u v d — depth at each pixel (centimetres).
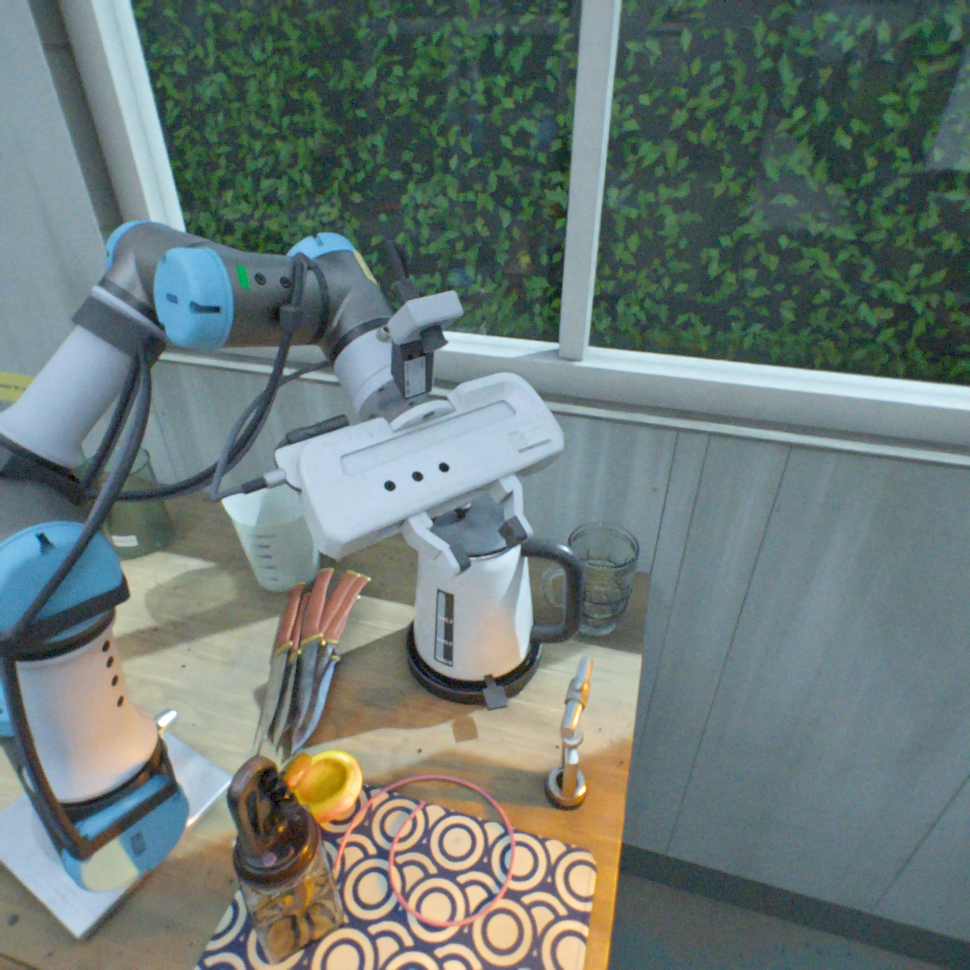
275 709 79.4
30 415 45.8
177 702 81.3
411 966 57.7
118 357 47.7
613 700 81.1
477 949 58.8
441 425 46.7
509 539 46.3
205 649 88.3
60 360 46.6
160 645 89.0
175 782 51.2
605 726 78.1
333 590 97.7
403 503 42.5
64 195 94.6
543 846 66.3
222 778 71.5
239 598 96.4
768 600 97.4
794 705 107.1
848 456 82.0
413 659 84.1
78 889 62.2
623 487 94.0
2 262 104.8
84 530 38.8
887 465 81.2
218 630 91.2
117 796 48.6
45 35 83.9
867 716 103.9
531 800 70.5
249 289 41.6
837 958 135.3
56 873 63.4
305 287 44.7
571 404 91.5
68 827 44.4
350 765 69.2
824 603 94.8
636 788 131.3
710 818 129.6
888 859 120.9
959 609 89.1
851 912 132.9
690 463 88.8
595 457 92.7
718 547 94.9
